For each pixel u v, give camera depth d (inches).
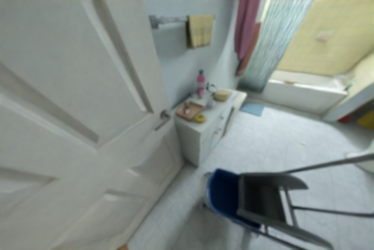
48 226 12.16
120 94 12.69
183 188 42.49
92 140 12.50
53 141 9.54
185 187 42.69
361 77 51.53
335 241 29.31
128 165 18.88
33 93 7.73
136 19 10.84
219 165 48.02
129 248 31.90
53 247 13.90
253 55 67.30
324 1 55.89
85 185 13.79
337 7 54.61
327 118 60.73
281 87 69.57
